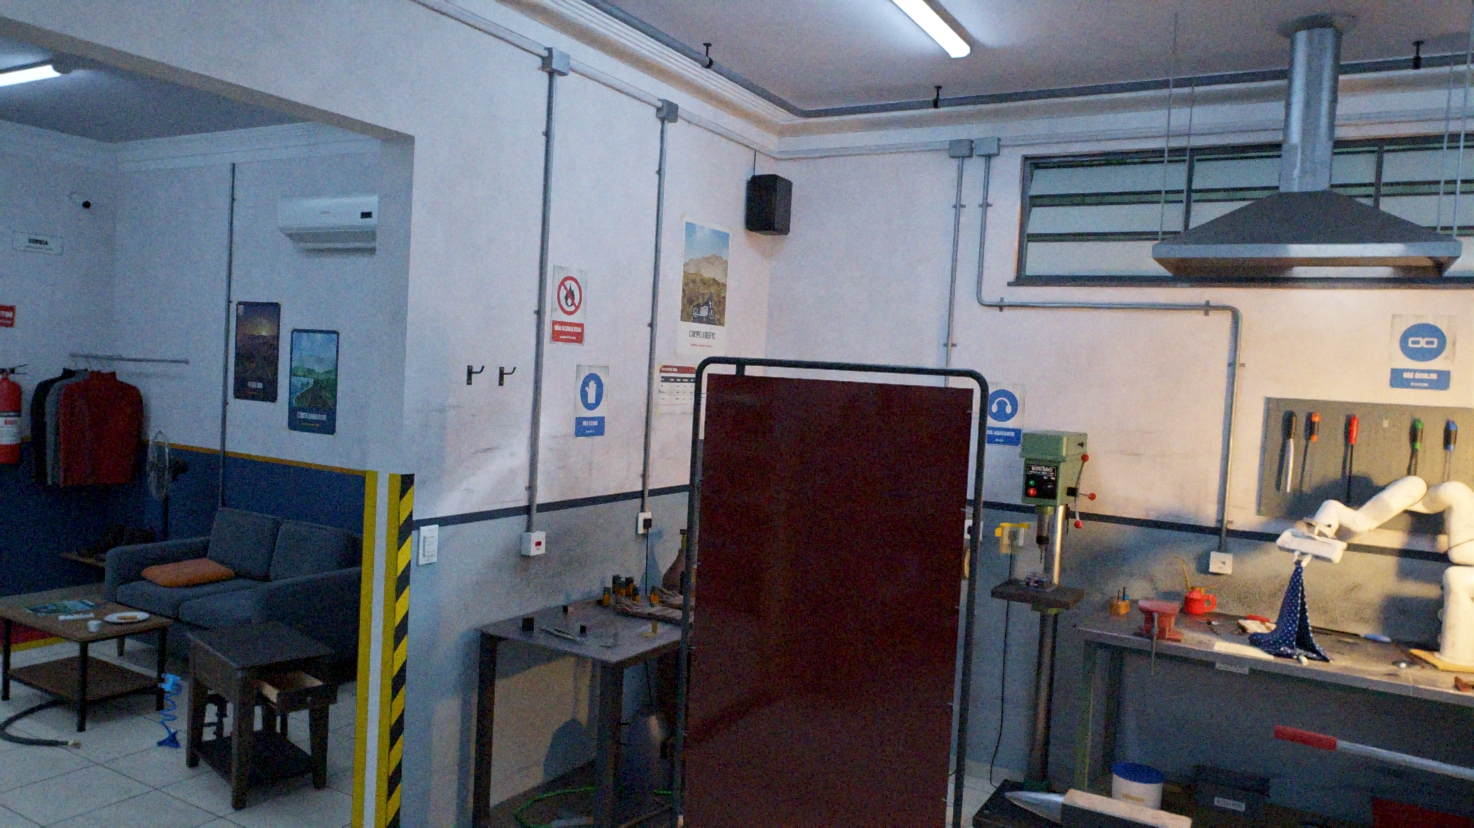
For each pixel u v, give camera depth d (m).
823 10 3.523
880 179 4.776
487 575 3.480
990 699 4.535
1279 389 3.960
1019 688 4.471
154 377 6.671
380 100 2.959
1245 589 4.025
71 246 6.642
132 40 2.346
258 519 5.759
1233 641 3.594
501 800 3.621
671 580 4.193
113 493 6.919
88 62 4.734
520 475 3.590
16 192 6.344
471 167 3.287
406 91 3.039
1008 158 4.477
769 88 4.537
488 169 3.353
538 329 3.619
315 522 5.887
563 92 3.648
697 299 4.511
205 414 6.400
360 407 5.690
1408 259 3.520
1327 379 3.880
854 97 4.607
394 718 3.162
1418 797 3.746
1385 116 3.764
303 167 5.915
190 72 2.486
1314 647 3.392
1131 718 4.241
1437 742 3.716
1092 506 4.312
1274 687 3.977
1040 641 4.269
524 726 3.701
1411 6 3.200
